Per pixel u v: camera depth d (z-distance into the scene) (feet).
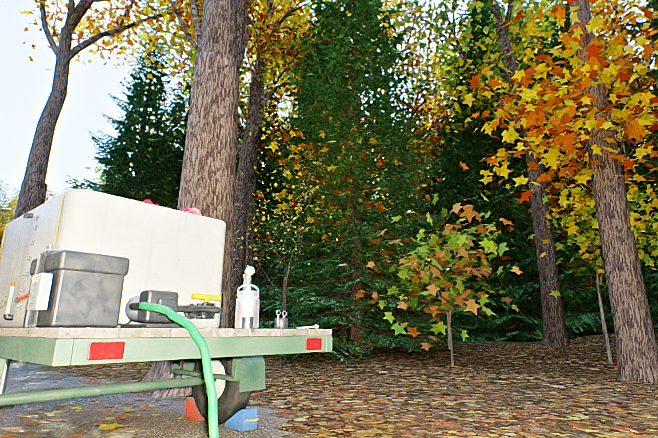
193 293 6.369
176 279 6.195
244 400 7.251
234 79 14.057
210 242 6.745
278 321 5.716
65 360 3.380
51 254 4.397
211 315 5.987
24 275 5.966
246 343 4.743
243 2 27.547
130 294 5.655
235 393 7.168
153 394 10.460
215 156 13.023
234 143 13.705
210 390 3.881
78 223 5.331
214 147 13.076
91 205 5.461
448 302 18.023
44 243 5.665
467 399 10.255
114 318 4.521
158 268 6.012
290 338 5.260
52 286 4.247
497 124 16.416
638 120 13.487
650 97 14.949
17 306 5.894
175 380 7.029
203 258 6.599
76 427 7.155
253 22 37.528
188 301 6.285
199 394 7.775
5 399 5.295
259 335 4.900
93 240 5.410
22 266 6.126
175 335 4.119
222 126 13.374
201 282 6.503
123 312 5.548
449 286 16.831
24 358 3.767
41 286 4.117
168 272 6.118
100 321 4.410
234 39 14.628
